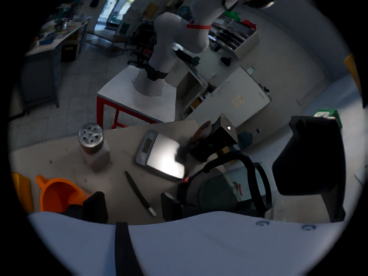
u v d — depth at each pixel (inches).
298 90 37.00
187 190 8.19
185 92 89.92
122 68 65.13
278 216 8.17
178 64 71.70
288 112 44.87
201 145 12.34
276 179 4.83
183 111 76.10
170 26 9.47
